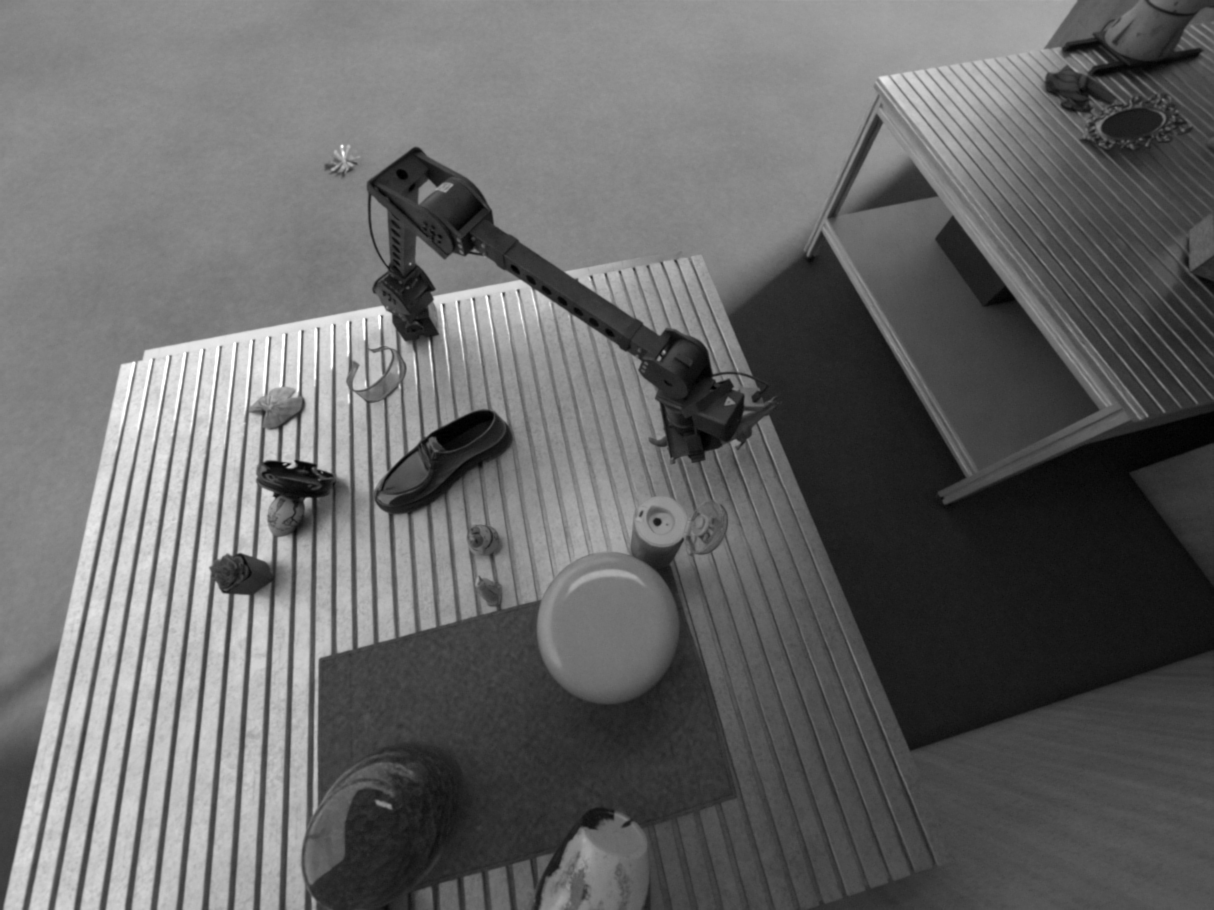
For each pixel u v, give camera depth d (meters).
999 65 1.551
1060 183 1.324
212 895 0.710
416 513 0.948
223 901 0.707
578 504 0.963
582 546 0.920
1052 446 1.266
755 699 0.823
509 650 0.842
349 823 0.534
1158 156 1.369
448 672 0.828
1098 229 1.254
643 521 0.730
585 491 0.965
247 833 0.740
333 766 0.772
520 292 1.177
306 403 1.050
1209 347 1.100
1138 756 1.013
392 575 0.900
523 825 0.740
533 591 0.886
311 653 0.848
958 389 1.626
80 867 0.724
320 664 0.833
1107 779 0.961
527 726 0.794
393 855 0.529
